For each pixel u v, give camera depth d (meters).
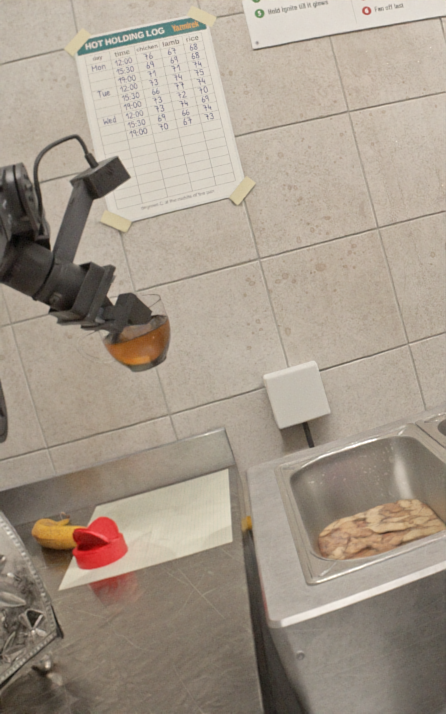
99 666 0.526
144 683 0.493
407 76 1.207
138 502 0.964
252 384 1.099
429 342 1.191
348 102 1.173
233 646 0.534
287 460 0.824
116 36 1.060
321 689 0.457
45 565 0.775
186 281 1.078
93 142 1.042
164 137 1.076
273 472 0.790
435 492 0.744
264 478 0.775
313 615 0.460
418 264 1.193
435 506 0.755
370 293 1.166
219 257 1.095
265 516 0.659
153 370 1.053
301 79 1.151
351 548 0.715
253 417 1.096
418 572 0.487
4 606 0.486
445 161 1.219
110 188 0.776
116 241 1.048
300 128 1.146
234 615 0.588
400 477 0.819
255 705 0.446
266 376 1.083
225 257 1.098
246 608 0.597
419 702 0.478
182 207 1.080
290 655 0.453
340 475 0.811
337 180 1.160
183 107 1.088
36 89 1.020
